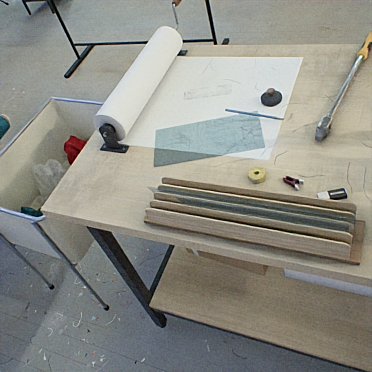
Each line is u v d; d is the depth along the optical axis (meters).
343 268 0.815
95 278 2.024
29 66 3.681
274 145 1.079
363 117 1.069
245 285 1.552
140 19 3.767
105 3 4.195
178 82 1.374
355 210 0.840
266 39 3.053
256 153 1.075
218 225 0.892
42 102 3.225
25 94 3.370
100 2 4.242
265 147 1.082
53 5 3.142
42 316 1.954
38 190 1.905
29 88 3.420
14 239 1.700
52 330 1.893
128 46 3.487
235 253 0.908
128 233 1.035
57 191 1.163
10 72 3.692
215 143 1.137
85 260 2.111
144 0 4.017
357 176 0.952
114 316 1.864
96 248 2.145
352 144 1.018
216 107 1.239
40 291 2.051
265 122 1.145
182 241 0.959
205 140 1.155
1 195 1.725
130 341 1.769
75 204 1.112
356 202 0.907
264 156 1.062
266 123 1.141
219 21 3.396
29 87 3.431
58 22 4.164
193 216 0.904
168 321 1.787
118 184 1.123
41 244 1.593
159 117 1.274
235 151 1.099
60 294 2.011
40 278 2.104
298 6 3.253
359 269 0.806
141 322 1.814
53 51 3.762
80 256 1.598
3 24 4.480
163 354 1.698
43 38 3.998
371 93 1.120
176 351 1.693
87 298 1.960
